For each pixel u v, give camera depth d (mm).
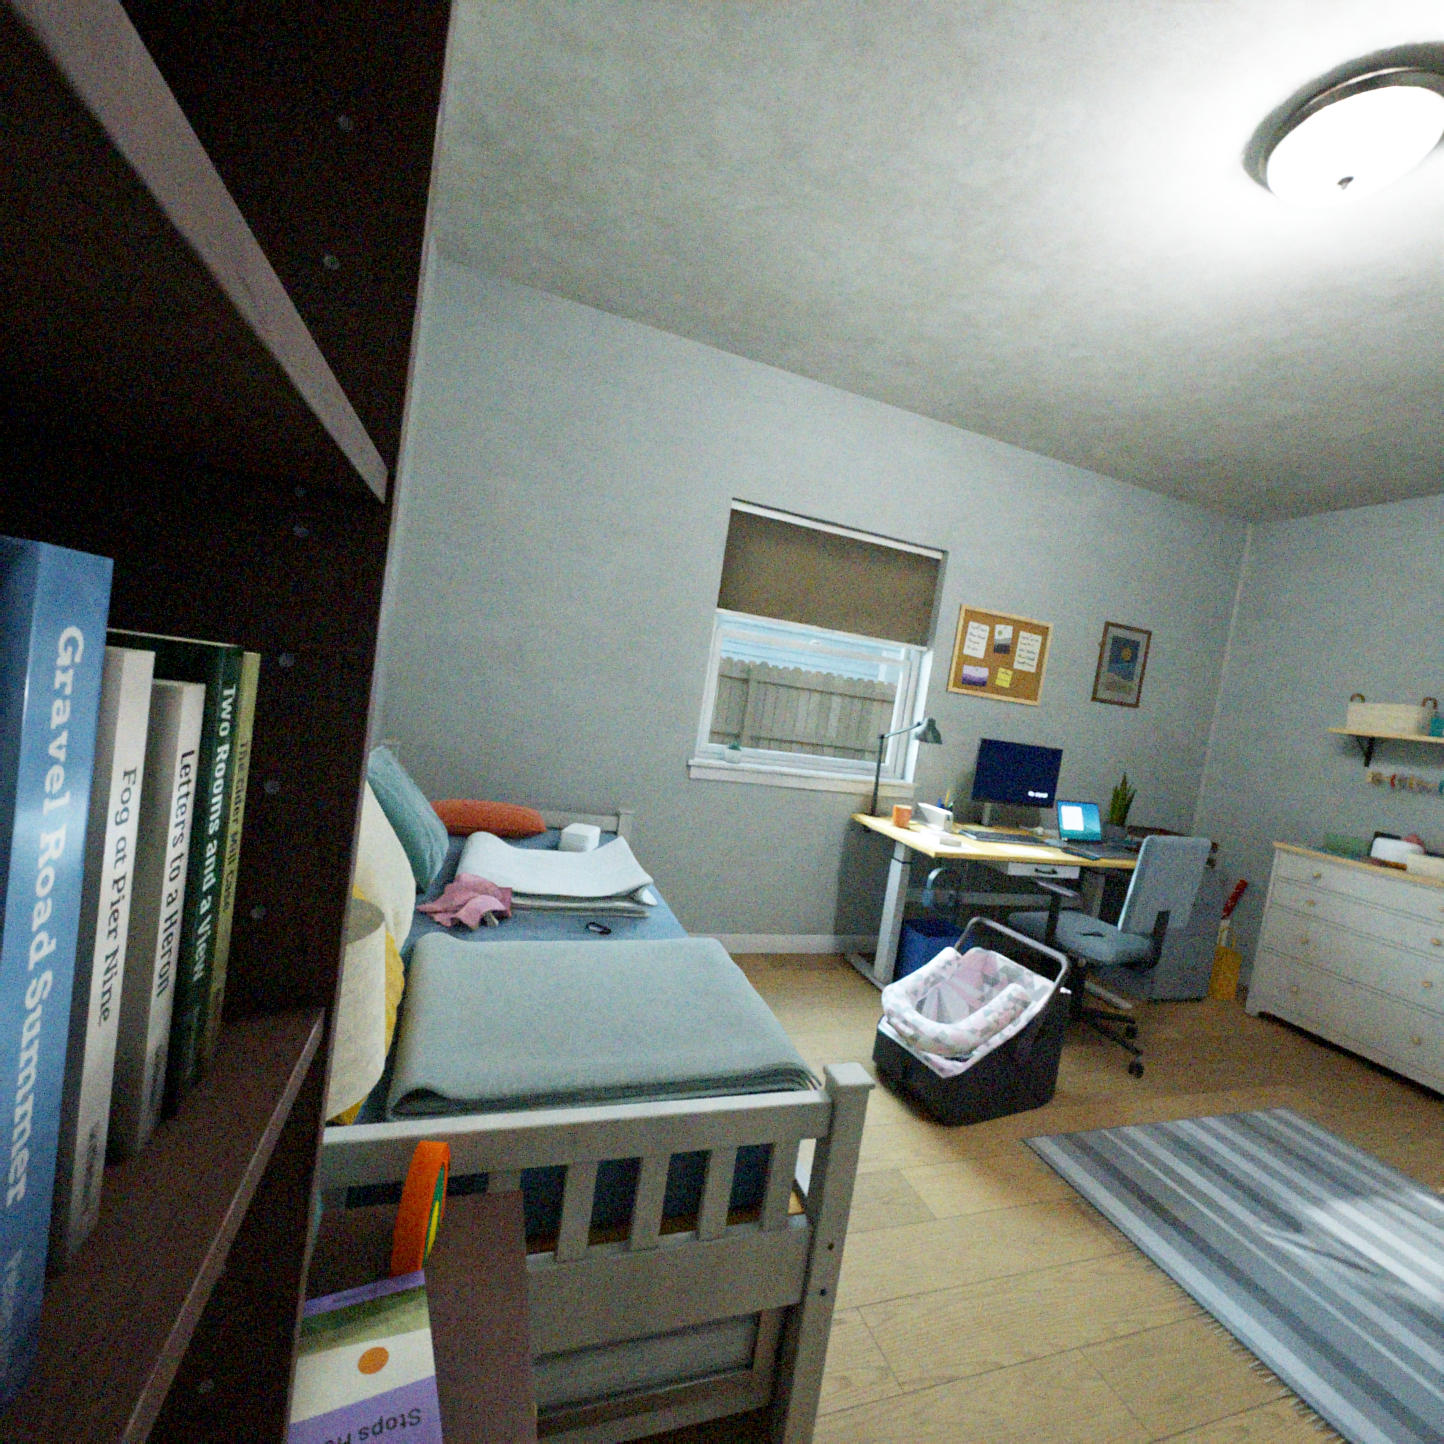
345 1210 827
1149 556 3922
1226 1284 1658
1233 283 2085
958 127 1678
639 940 1734
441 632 2713
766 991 2910
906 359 2823
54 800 150
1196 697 4165
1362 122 1428
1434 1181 2233
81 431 277
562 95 1757
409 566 2651
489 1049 1158
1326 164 1512
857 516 3274
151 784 231
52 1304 188
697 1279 1052
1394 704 3252
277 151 312
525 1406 640
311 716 340
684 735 3095
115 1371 174
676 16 1502
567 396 2781
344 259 325
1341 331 2236
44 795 146
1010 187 1841
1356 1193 2097
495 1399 643
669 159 1921
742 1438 1166
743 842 3248
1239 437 3076
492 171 2074
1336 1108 2624
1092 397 2910
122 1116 238
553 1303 977
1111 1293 1588
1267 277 2038
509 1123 935
